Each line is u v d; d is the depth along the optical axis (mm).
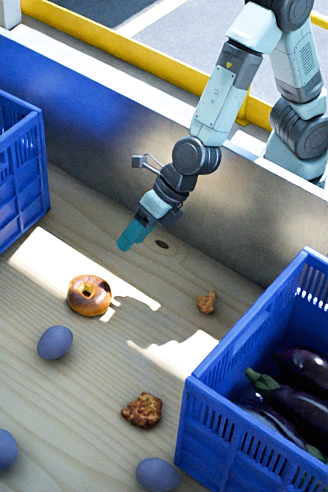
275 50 1429
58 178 1827
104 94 1577
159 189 1431
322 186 1721
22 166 1576
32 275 1623
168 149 1554
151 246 1695
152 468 1274
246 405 1199
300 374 1317
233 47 1321
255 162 1421
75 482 1310
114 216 1751
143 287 1616
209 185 1540
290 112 1605
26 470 1320
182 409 1183
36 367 1469
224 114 1355
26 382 1444
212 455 1218
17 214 1639
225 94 1343
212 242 1644
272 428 1166
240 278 1645
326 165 1692
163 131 1530
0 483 1299
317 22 2462
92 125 1666
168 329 1546
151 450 1361
